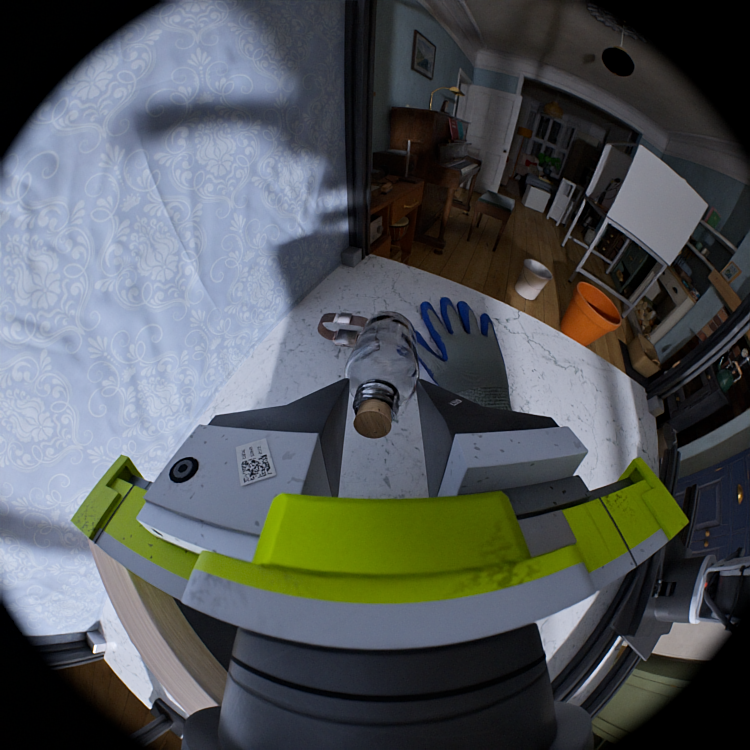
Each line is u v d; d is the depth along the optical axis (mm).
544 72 989
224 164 134
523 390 287
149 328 152
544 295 1800
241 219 189
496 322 348
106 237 80
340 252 387
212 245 176
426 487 227
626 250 1921
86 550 91
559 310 1711
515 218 2817
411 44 618
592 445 246
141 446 174
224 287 215
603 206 1596
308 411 72
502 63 1182
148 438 182
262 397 271
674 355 1112
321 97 154
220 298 217
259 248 232
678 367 211
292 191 224
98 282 90
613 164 1201
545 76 1046
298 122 161
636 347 1395
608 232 2397
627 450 238
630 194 914
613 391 291
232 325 251
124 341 131
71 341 82
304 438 55
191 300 184
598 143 2503
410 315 345
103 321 106
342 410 95
